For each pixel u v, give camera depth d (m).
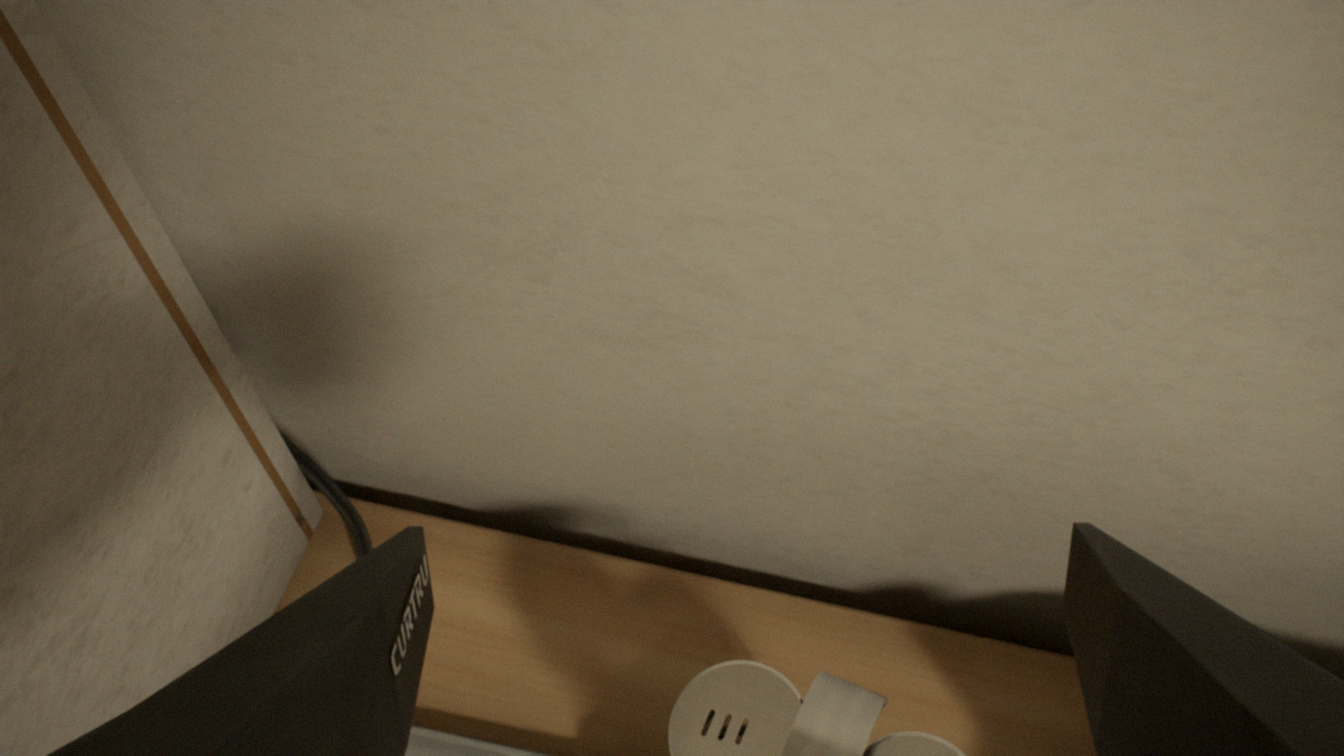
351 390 0.485
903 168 0.315
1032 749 0.441
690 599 0.482
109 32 0.353
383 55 0.332
